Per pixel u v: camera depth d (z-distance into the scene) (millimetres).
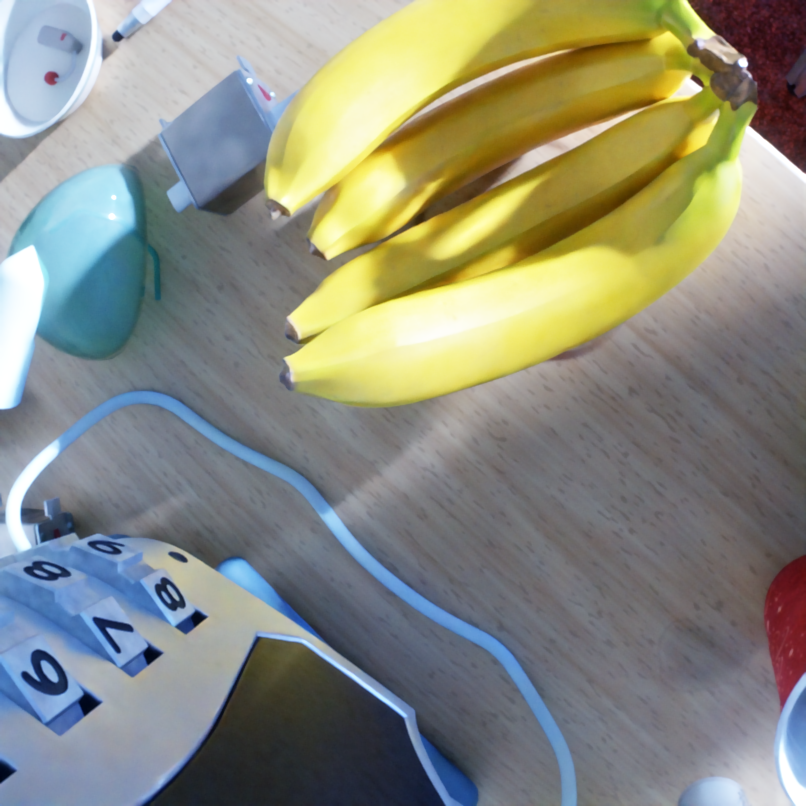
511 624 319
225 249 335
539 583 313
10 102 357
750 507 285
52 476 381
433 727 335
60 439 334
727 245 276
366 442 327
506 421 309
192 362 347
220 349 342
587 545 306
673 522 295
